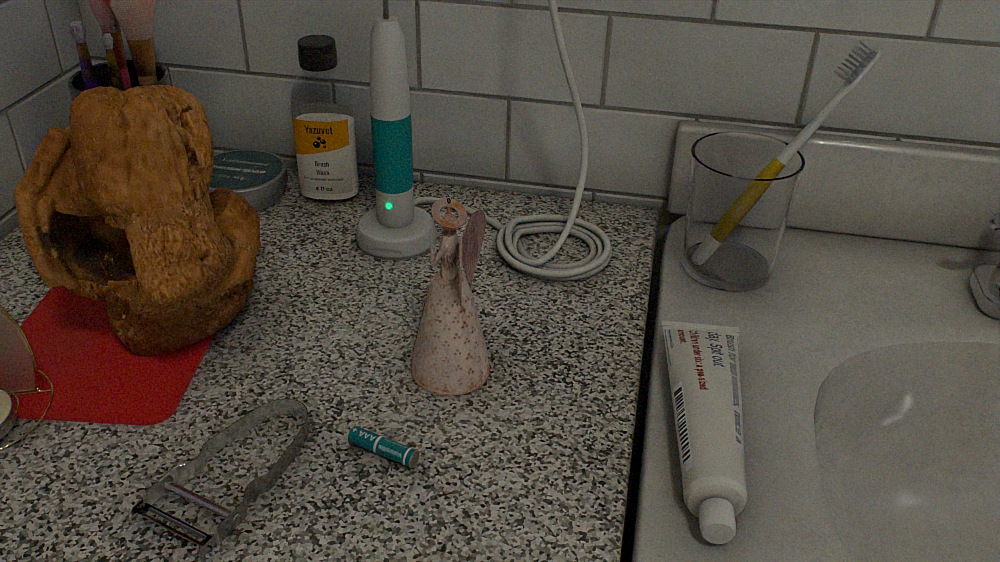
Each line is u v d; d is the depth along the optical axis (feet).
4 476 1.653
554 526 1.577
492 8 2.321
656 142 2.426
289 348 1.975
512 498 1.629
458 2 2.335
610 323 2.069
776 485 1.662
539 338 2.019
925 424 2.169
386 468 1.685
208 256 1.674
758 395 1.868
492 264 2.266
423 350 1.837
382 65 2.057
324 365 1.929
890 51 2.178
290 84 2.557
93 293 1.794
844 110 2.277
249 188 2.412
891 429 2.168
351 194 2.496
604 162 2.489
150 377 1.870
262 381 1.883
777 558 1.525
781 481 1.671
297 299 2.128
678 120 2.380
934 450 2.195
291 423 1.780
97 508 1.594
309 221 2.426
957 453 2.195
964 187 2.267
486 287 2.181
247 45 2.518
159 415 1.776
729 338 1.925
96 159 1.569
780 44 2.221
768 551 1.537
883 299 2.163
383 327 2.043
